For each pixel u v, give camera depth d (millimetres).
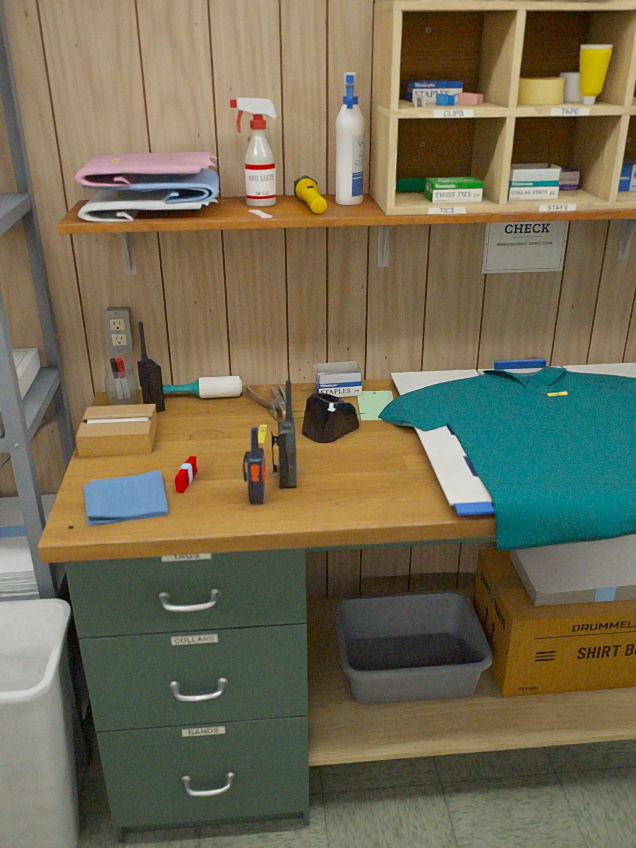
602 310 2073
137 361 2013
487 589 2095
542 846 1858
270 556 1520
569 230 1968
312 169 1842
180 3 1664
